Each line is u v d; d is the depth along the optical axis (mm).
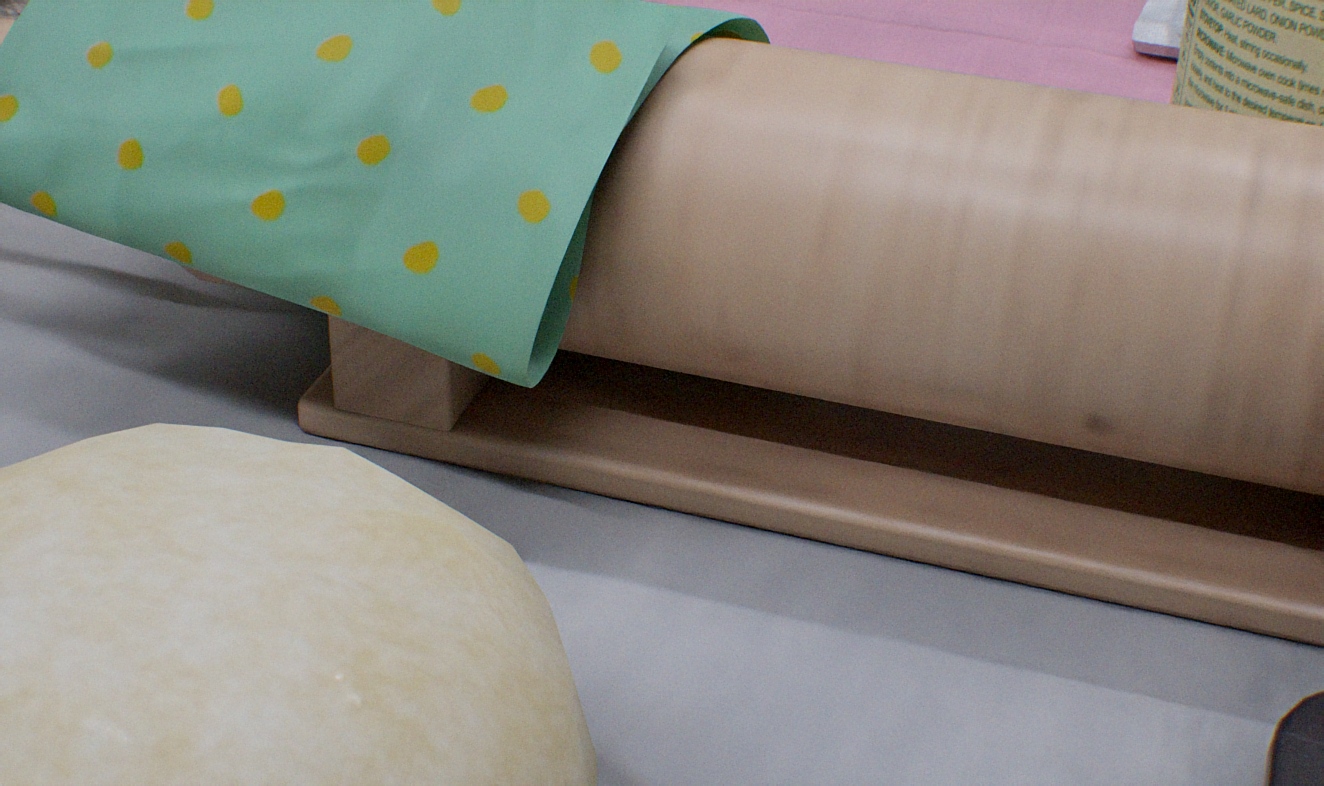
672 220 344
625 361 373
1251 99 379
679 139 345
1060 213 329
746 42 365
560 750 253
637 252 347
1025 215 330
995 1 586
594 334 363
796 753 314
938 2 586
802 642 337
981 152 335
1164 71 548
